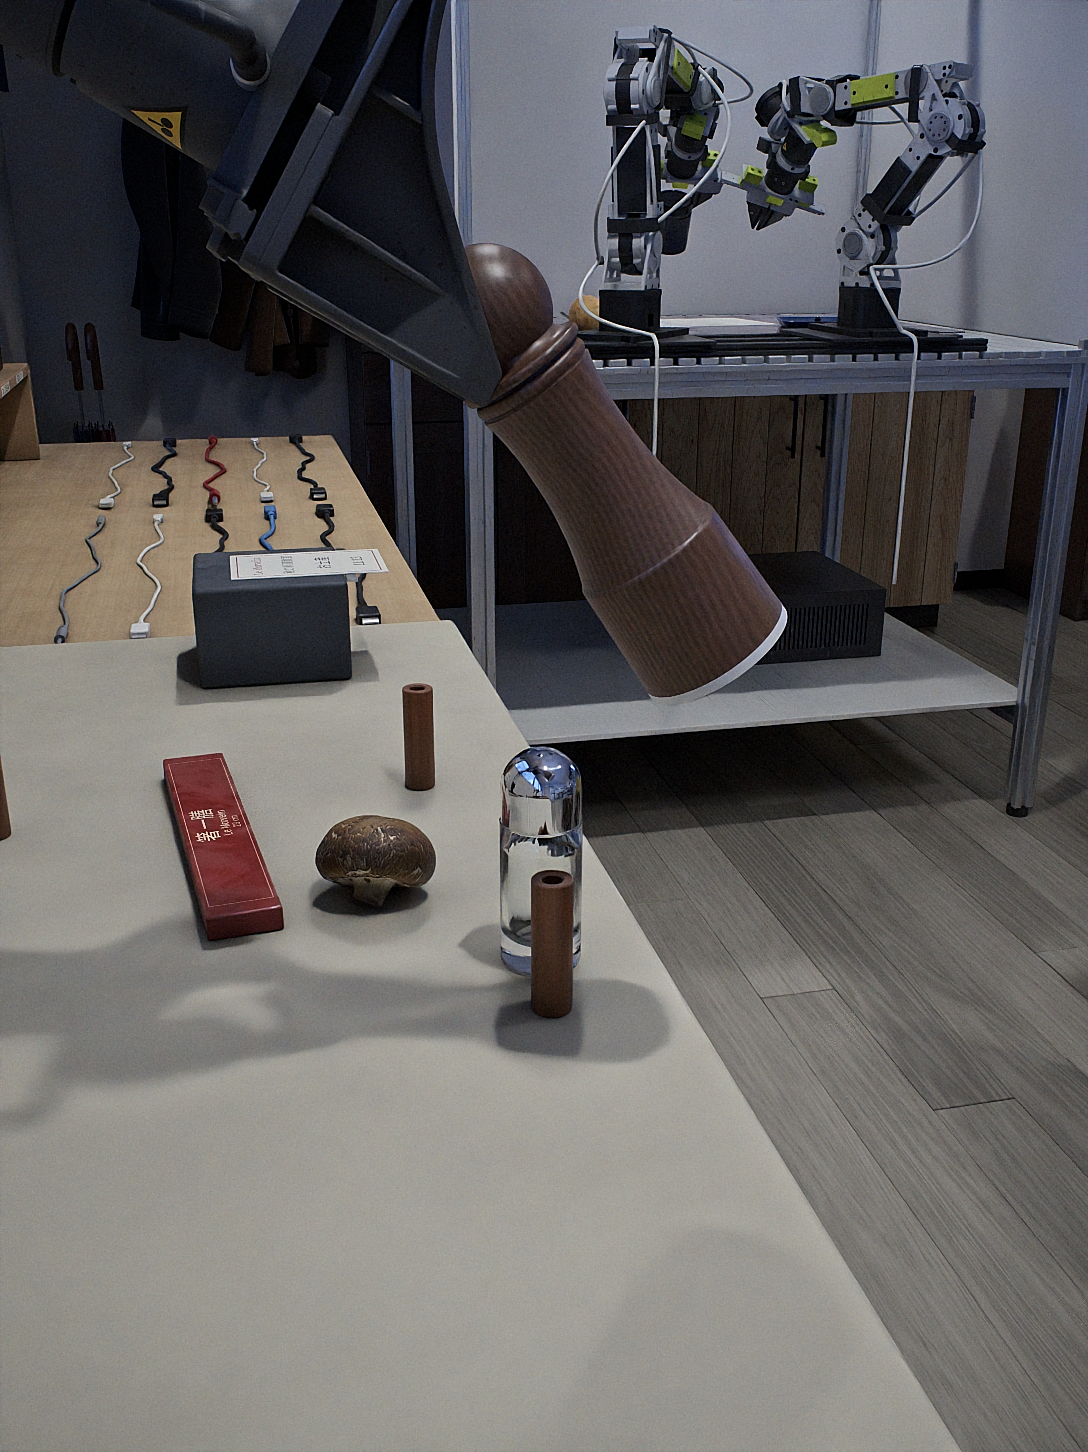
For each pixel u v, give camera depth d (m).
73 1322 0.426
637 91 2.118
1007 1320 1.466
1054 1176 1.689
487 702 0.972
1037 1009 2.046
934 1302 1.490
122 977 0.619
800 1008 2.046
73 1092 0.538
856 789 2.830
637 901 2.364
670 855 2.535
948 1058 1.924
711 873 2.466
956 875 2.460
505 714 0.949
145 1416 0.393
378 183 0.409
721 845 2.576
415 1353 0.415
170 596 1.320
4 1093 0.537
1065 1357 1.419
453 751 0.883
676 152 2.461
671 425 3.520
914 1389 0.402
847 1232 1.593
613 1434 0.387
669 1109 0.528
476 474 2.220
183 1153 0.503
